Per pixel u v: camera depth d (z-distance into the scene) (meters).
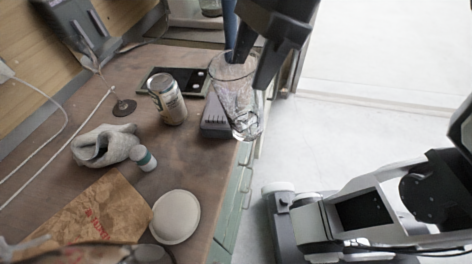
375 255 0.764
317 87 1.820
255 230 1.137
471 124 0.283
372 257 0.772
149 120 0.503
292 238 0.937
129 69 0.643
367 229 0.454
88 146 0.406
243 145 0.629
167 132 0.476
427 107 1.606
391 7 2.674
